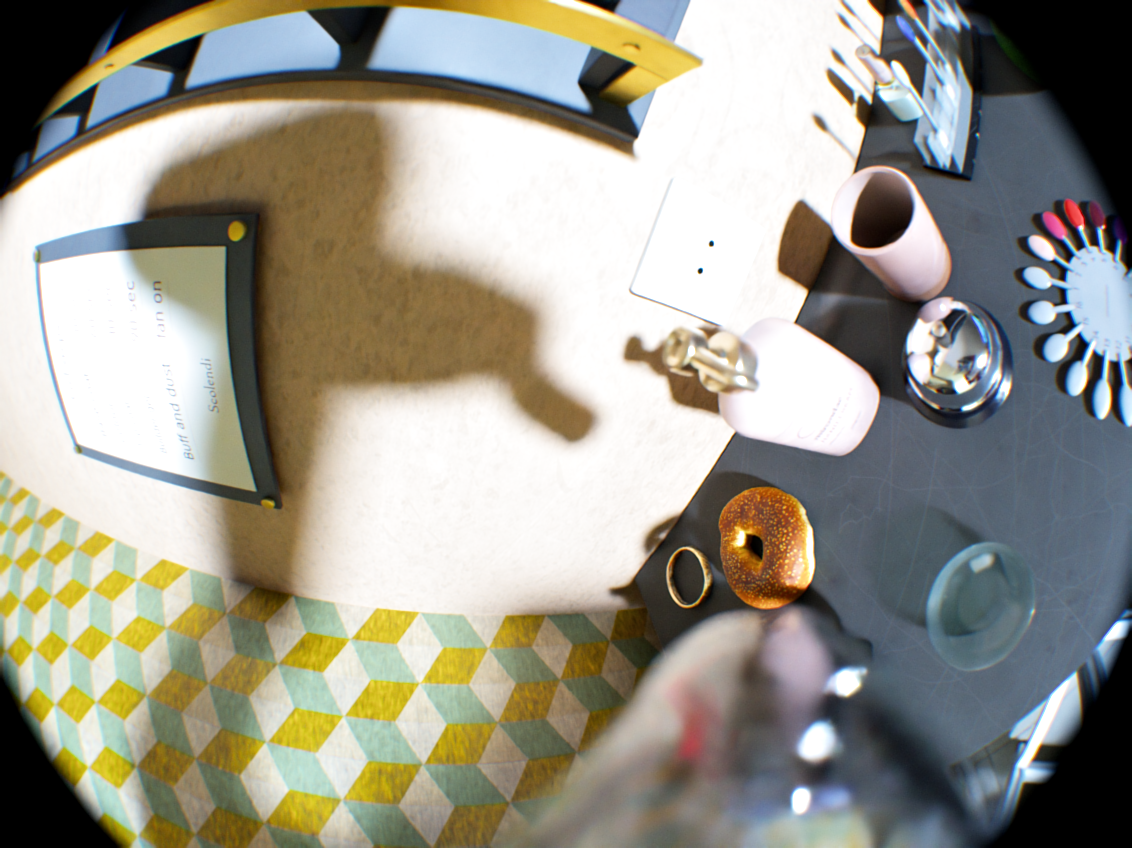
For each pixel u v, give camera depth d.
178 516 0.247
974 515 0.105
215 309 0.151
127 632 0.169
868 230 0.158
